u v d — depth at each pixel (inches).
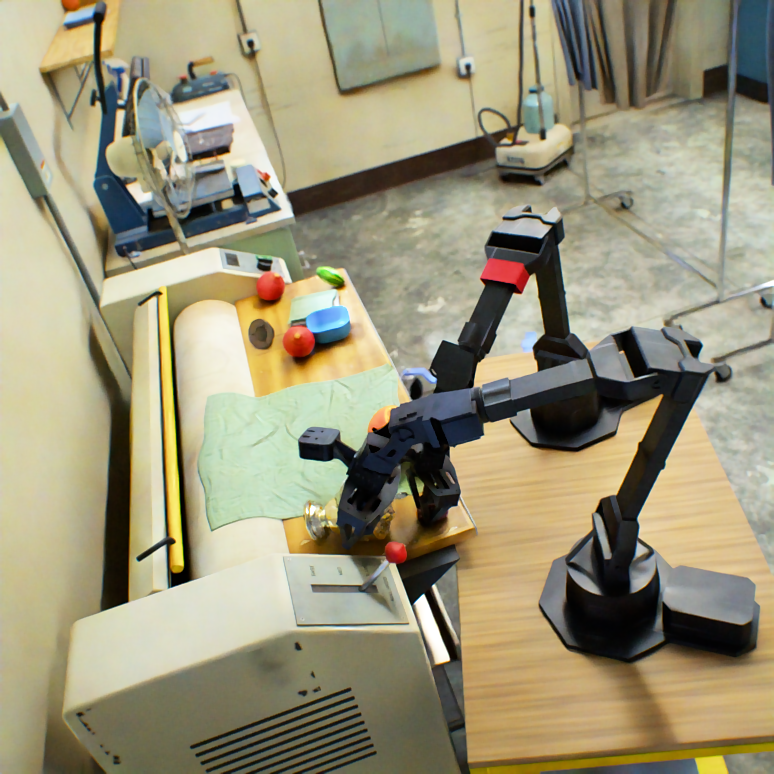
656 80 125.91
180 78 160.88
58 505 57.71
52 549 53.91
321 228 182.15
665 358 35.32
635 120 197.88
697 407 108.93
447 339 134.70
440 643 57.72
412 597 49.84
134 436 60.53
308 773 48.57
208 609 43.61
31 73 95.33
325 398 63.98
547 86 189.61
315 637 42.06
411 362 131.25
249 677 42.37
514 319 135.64
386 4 168.20
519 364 66.72
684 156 175.20
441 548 50.05
